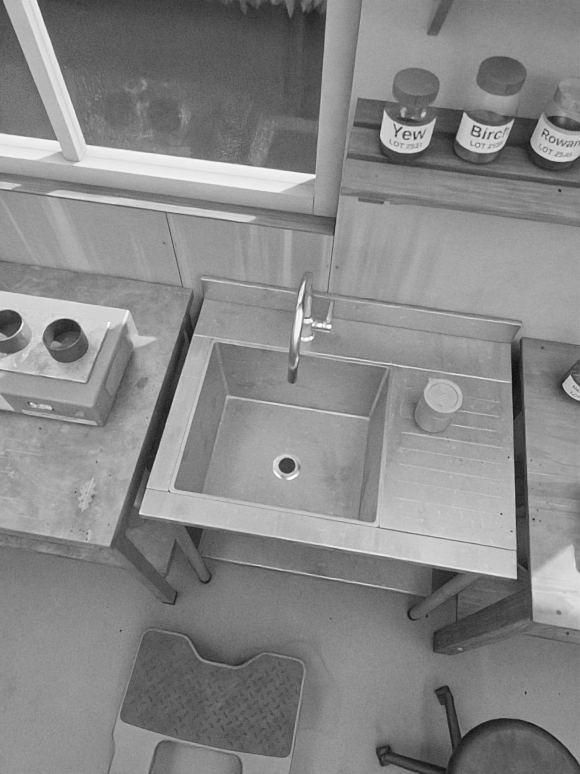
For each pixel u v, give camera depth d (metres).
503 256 1.213
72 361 1.219
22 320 1.209
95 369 1.224
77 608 1.931
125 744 1.601
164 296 1.464
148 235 1.339
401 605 1.959
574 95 0.783
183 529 1.429
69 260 1.471
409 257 1.261
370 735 1.768
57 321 1.217
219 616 1.929
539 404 1.331
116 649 1.872
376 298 1.401
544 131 0.829
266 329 1.444
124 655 1.864
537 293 1.293
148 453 1.411
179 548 2.038
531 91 0.901
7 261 1.519
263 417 1.611
